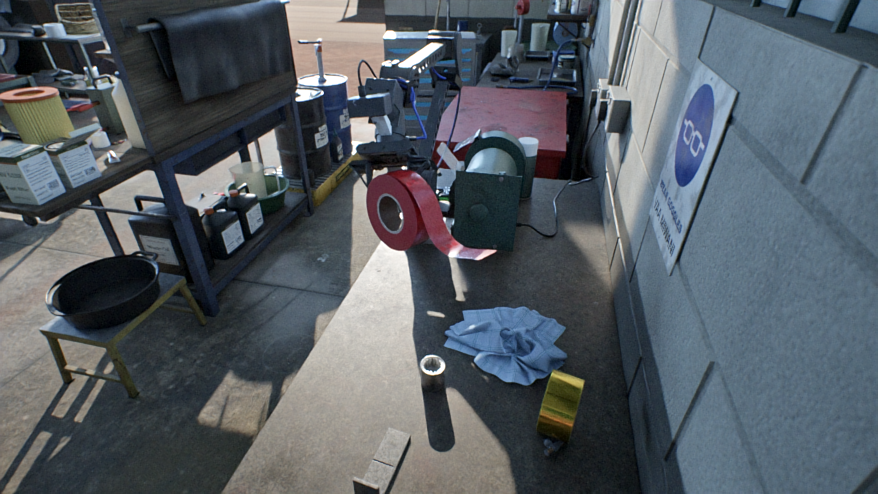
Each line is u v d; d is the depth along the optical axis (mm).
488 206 1074
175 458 1695
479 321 985
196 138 2047
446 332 940
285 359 2097
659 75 920
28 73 5758
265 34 2279
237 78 2133
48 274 2653
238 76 2139
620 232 1082
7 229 3075
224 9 2010
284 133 3257
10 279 2614
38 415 1857
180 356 2116
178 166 2158
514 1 4032
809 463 327
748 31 531
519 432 760
